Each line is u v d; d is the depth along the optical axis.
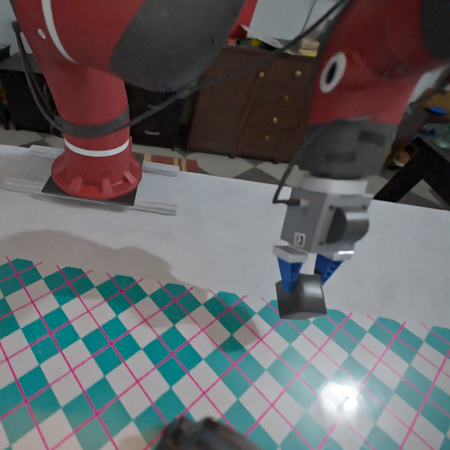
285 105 1.985
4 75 2.031
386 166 2.396
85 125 0.491
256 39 1.732
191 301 0.461
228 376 0.387
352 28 0.240
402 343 0.442
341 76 0.248
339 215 0.306
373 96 0.258
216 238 0.566
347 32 0.247
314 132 0.272
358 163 0.284
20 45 0.387
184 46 0.266
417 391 0.395
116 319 0.429
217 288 0.485
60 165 0.607
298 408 0.367
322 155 0.299
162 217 0.594
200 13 0.251
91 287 0.463
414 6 0.180
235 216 0.615
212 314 0.448
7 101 2.177
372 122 0.271
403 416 0.372
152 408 0.354
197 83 2.189
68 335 0.407
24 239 0.523
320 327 0.449
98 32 0.285
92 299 0.449
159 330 0.423
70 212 0.581
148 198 0.632
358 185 0.300
